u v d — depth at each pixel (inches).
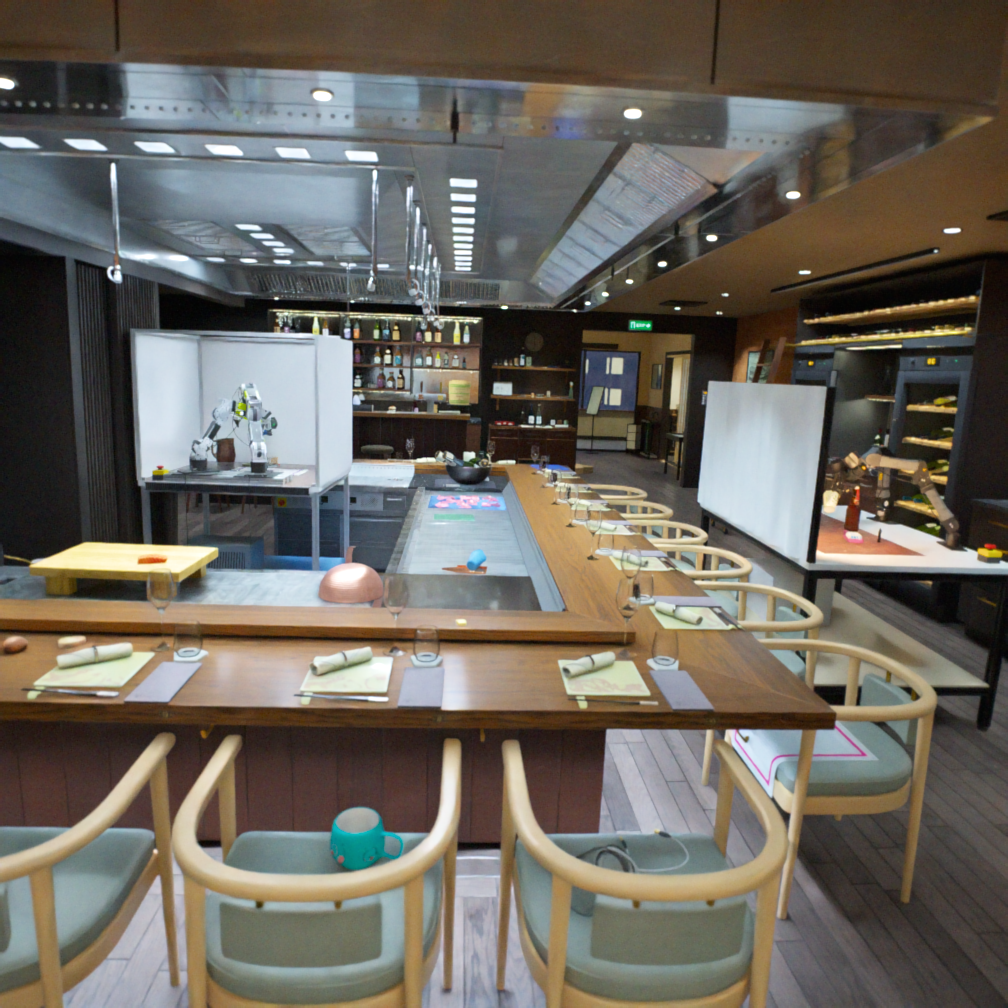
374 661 78.45
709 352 404.20
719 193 85.50
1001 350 180.42
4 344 134.98
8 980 52.10
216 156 99.77
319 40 53.68
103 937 58.18
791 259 205.01
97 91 59.21
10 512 140.56
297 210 127.25
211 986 54.12
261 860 64.68
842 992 73.50
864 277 232.26
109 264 150.33
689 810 104.87
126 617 84.98
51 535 141.76
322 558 200.97
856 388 252.18
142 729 88.41
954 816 104.99
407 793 91.67
